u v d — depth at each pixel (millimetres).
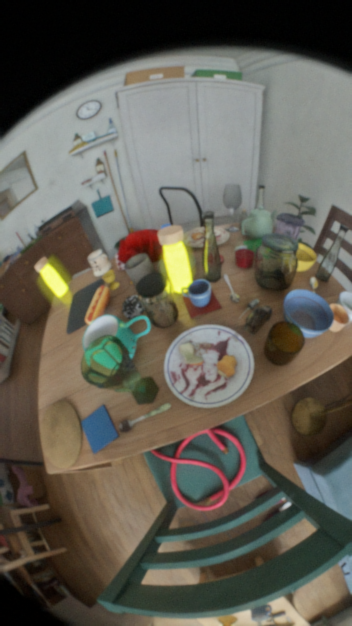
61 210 974
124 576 108
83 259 1357
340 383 1150
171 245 369
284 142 710
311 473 687
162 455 552
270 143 817
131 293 525
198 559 178
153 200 1141
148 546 222
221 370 371
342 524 133
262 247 409
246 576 119
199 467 560
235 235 679
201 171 1032
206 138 730
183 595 87
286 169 938
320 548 117
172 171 952
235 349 416
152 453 577
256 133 731
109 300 517
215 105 405
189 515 793
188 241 634
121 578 100
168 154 786
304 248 542
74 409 351
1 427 862
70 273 1384
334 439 979
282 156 854
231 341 422
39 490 645
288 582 81
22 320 1335
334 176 649
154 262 598
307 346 433
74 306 513
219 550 199
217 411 367
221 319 469
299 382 392
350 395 1107
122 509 771
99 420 345
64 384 386
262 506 308
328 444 968
